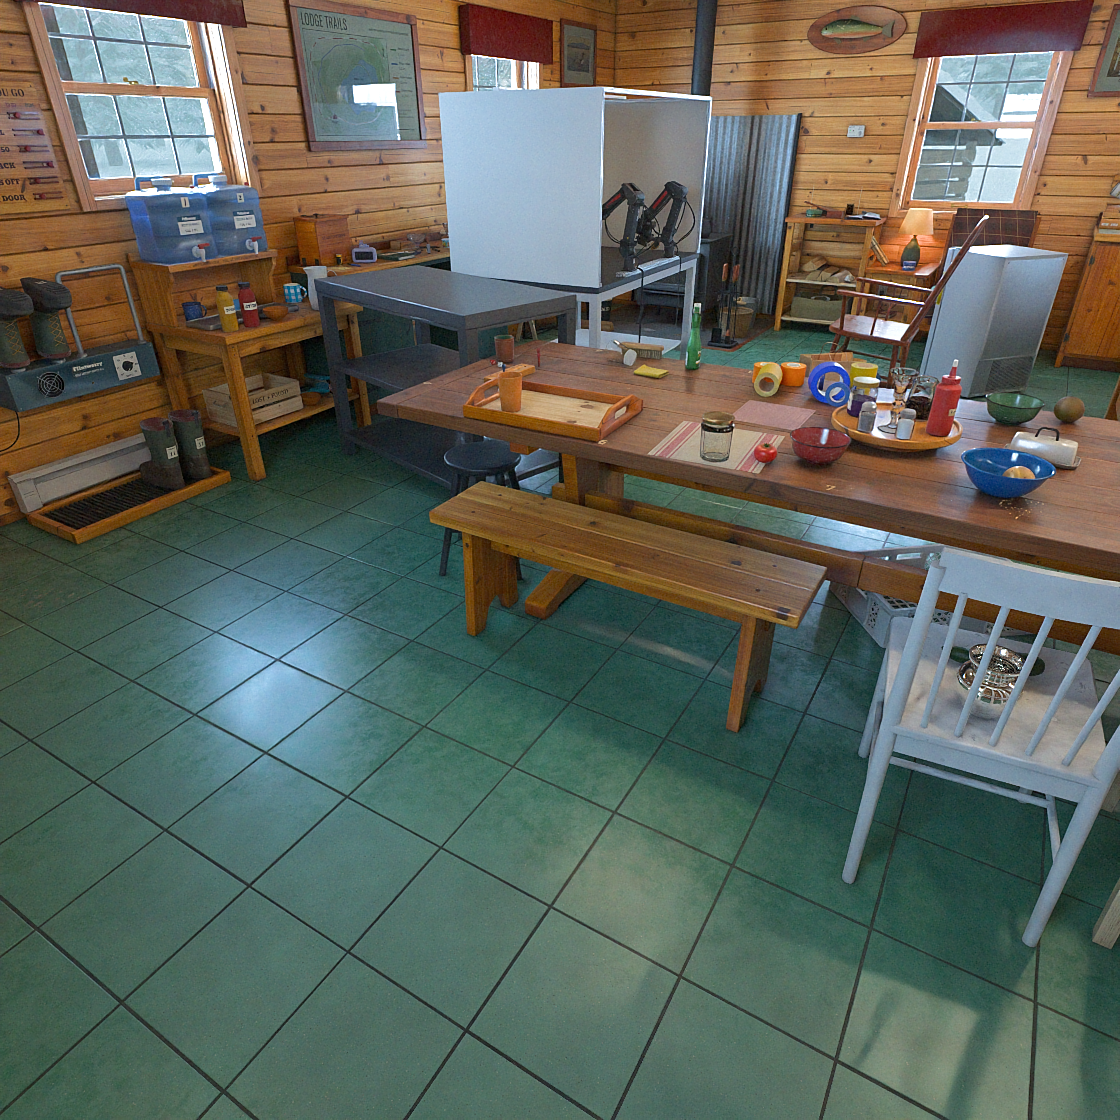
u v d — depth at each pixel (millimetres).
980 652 1551
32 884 1746
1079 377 5240
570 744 2133
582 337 5369
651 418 2258
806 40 5845
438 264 5012
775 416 2262
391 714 2248
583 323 6581
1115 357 5246
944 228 5908
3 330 3022
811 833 1857
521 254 3987
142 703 2300
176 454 3524
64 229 3270
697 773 2033
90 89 3306
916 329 4718
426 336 4132
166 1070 1396
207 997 1514
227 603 2788
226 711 2265
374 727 2199
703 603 2176
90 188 3298
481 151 3845
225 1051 1424
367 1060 1409
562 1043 1433
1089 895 1701
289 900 1705
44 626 2666
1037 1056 1407
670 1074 1384
